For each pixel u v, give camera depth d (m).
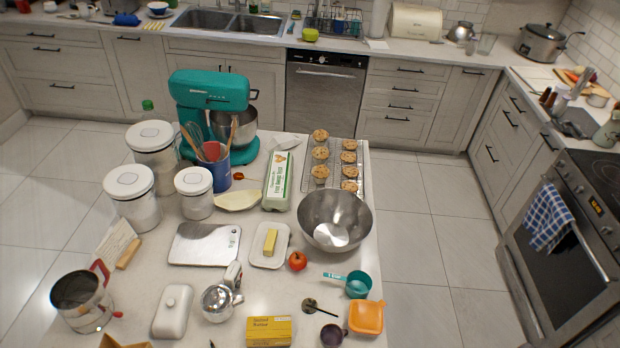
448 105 2.833
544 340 1.849
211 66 2.714
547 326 1.824
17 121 2.981
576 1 2.765
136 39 2.547
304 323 1.049
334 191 1.313
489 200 2.665
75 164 2.757
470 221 2.656
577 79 2.374
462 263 2.369
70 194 2.529
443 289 2.213
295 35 2.643
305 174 1.528
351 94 2.811
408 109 2.877
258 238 1.251
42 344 0.942
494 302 2.173
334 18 2.878
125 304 1.045
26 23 2.545
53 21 2.500
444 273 2.300
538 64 2.634
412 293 2.176
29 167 2.691
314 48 2.542
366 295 1.105
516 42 2.775
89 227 2.336
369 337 1.034
